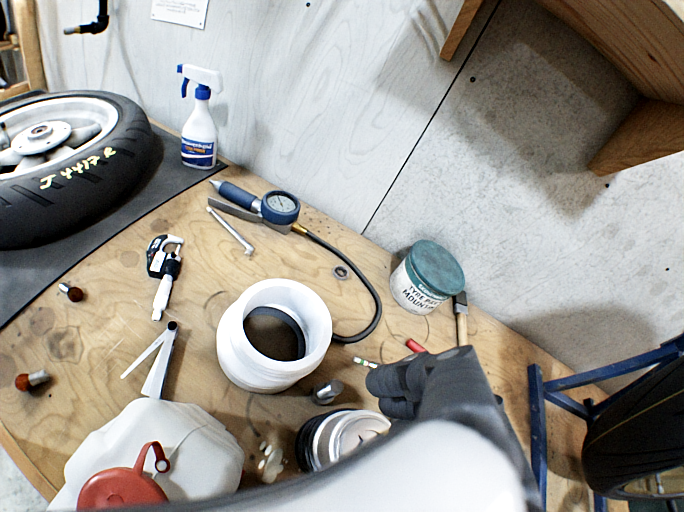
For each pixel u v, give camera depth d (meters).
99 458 0.087
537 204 0.379
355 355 0.381
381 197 0.508
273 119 0.492
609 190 0.298
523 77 0.279
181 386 0.264
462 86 0.328
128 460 0.094
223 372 0.297
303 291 0.307
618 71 0.198
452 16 0.269
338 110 0.433
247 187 0.552
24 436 0.137
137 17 0.422
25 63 0.592
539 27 0.225
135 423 0.107
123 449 0.096
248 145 0.555
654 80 0.144
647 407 0.146
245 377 0.263
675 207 0.236
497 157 0.369
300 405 0.304
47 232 0.258
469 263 0.511
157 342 0.277
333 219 0.583
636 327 0.385
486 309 0.562
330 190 0.546
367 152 0.462
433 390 0.056
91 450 0.088
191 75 0.382
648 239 0.292
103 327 0.264
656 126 0.167
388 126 0.417
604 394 0.524
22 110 0.294
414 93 0.365
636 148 0.199
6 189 0.191
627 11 0.099
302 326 0.359
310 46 0.375
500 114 0.328
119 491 0.074
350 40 0.348
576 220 0.356
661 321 0.340
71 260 0.288
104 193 0.321
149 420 0.112
